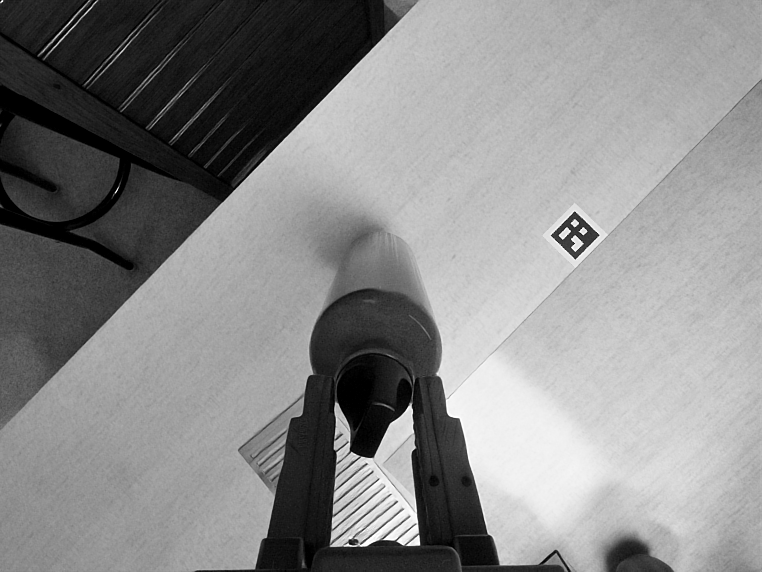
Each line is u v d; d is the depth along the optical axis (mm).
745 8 472
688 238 468
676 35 473
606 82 475
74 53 548
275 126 1081
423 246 477
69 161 1230
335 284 263
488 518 468
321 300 479
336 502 472
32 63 504
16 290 1228
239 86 855
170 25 629
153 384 483
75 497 483
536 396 469
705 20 473
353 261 295
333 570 84
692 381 465
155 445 481
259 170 484
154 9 591
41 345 1223
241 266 482
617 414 467
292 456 141
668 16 474
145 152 762
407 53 481
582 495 466
